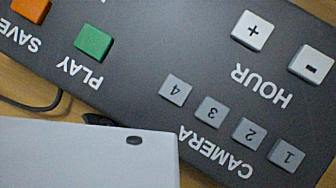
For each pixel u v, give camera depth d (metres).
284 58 0.120
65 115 0.174
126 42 0.124
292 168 0.118
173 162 0.060
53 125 0.084
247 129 0.119
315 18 0.118
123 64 0.125
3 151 0.057
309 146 0.121
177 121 0.125
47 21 0.126
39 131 0.075
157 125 0.125
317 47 0.119
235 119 0.123
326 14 0.137
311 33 0.119
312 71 0.115
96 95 0.126
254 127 0.119
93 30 0.121
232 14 0.120
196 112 0.120
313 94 0.120
